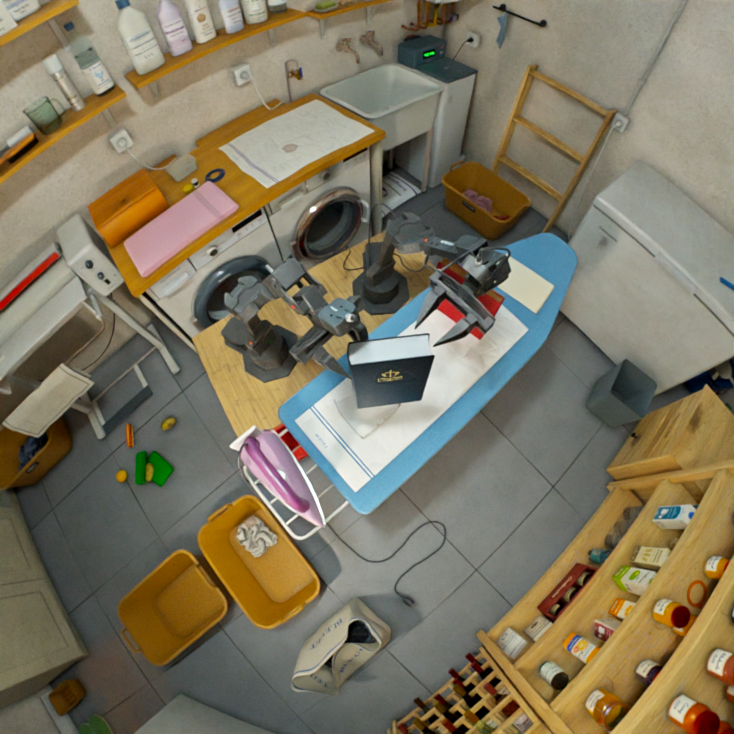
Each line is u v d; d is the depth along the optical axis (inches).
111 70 38.93
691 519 37.77
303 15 45.78
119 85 41.56
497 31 63.83
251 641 59.77
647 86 49.67
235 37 42.50
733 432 51.01
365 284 48.77
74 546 65.18
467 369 40.06
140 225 50.74
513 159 89.77
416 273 53.15
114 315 72.53
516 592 62.58
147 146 53.12
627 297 63.29
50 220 48.74
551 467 71.28
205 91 52.60
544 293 43.58
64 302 47.50
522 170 85.05
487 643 53.69
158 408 77.06
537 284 44.06
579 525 66.68
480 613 61.44
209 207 50.73
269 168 54.56
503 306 42.86
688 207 54.71
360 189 70.41
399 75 73.07
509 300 43.32
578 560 60.10
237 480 71.47
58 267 47.60
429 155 86.06
